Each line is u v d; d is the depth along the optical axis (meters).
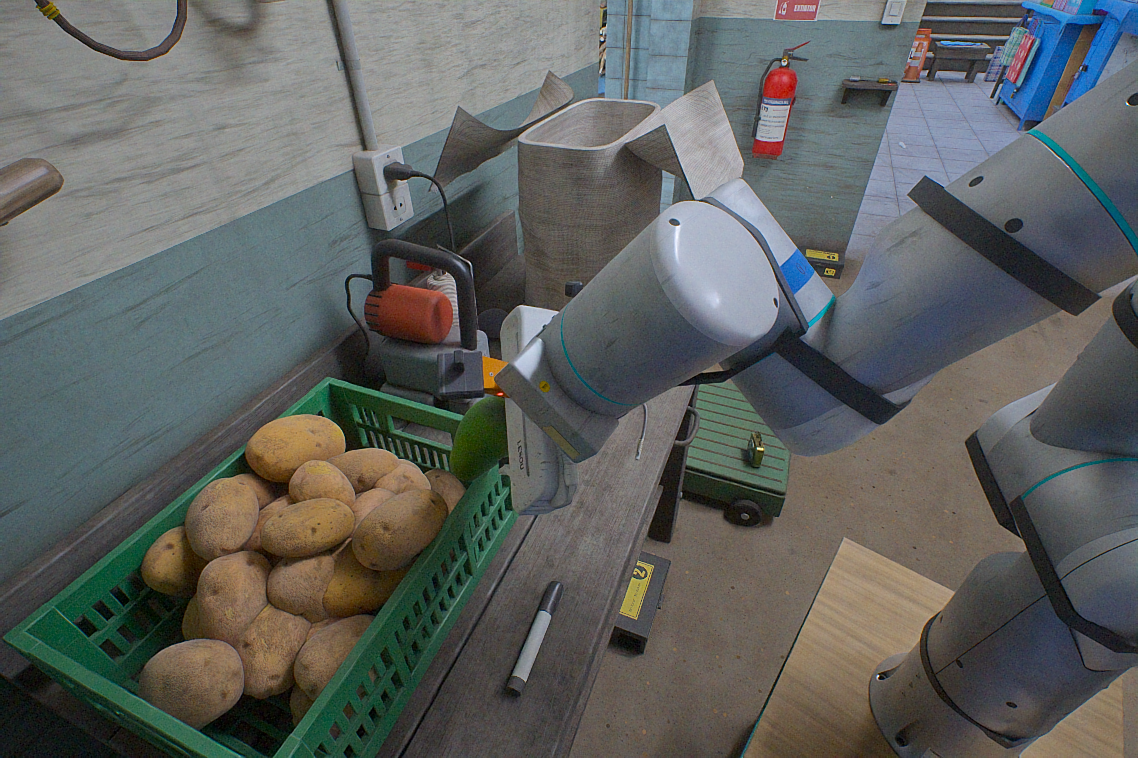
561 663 0.605
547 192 0.873
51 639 0.508
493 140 0.884
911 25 2.519
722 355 0.335
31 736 0.624
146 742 0.549
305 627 0.534
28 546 0.578
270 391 0.796
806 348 0.384
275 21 0.699
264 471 0.624
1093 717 0.679
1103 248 0.296
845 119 2.818
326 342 0.904
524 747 0.542
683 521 1.790
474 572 0.652
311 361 0.853
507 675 0.596
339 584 0.543
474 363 0.441
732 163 0.989
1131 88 0.286
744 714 1.338
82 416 0.597
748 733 1.306
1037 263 0.308
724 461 1.774
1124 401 0.418
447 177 0.976
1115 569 0.397
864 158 2.884
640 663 1.435
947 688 0.577
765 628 1.506
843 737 0.663
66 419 0.584
